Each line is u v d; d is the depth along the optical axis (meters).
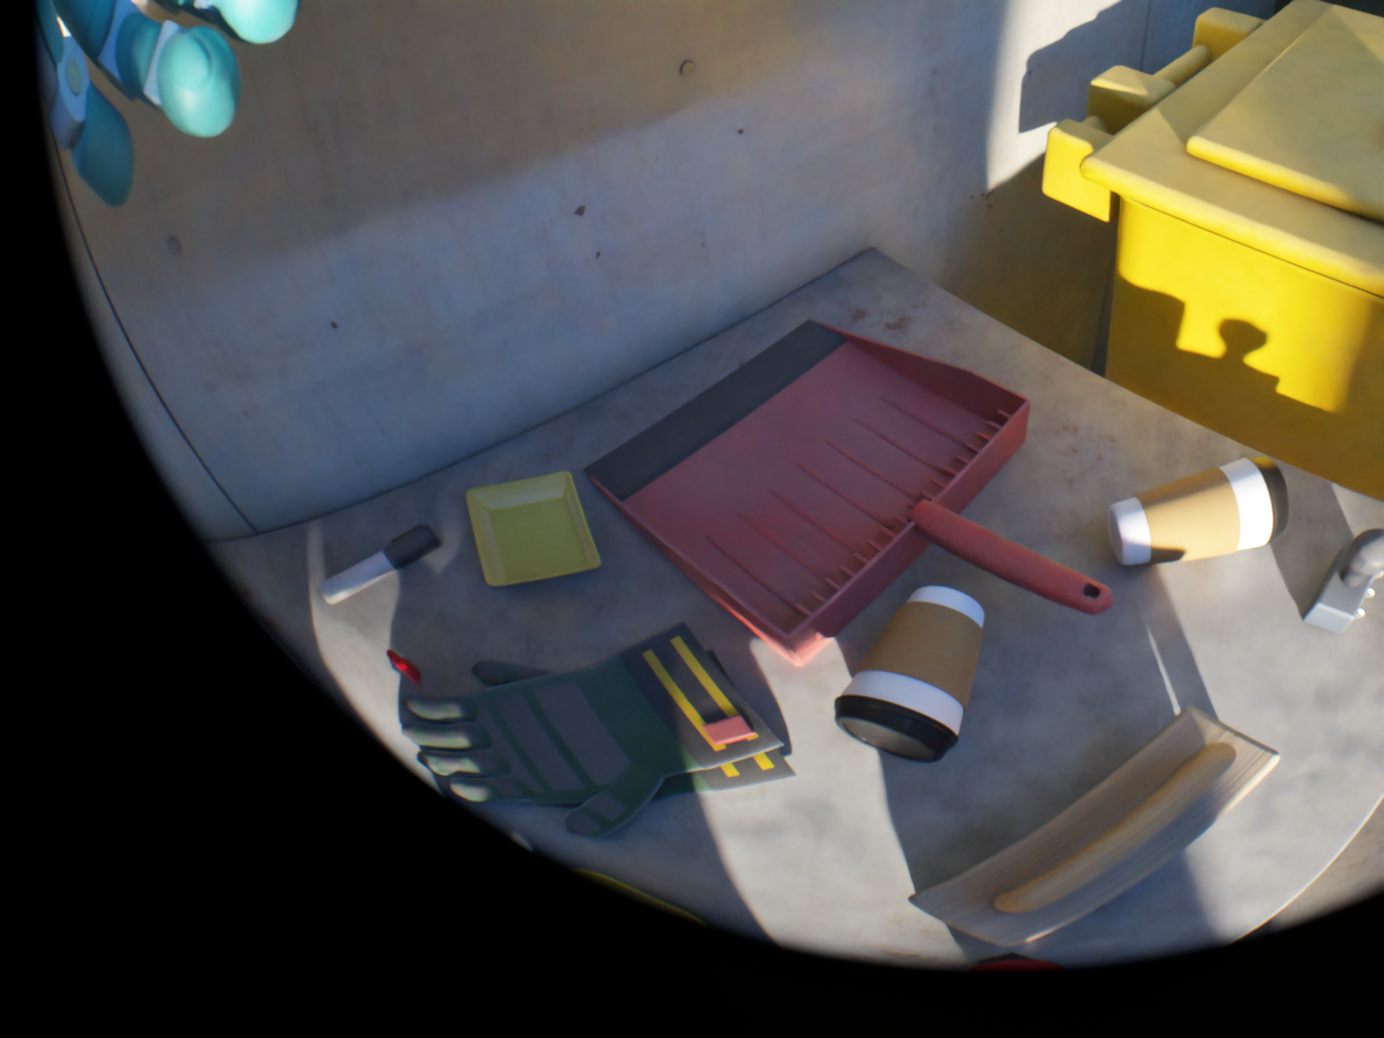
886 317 0.624
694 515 0.401
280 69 0.275
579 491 0.398
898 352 0.551
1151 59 1.138
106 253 0.140
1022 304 1.013
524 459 0.409
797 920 0.109
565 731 0.203
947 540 0.370
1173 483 0.417
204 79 0.068
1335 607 0.324
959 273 0.862
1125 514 0.395
